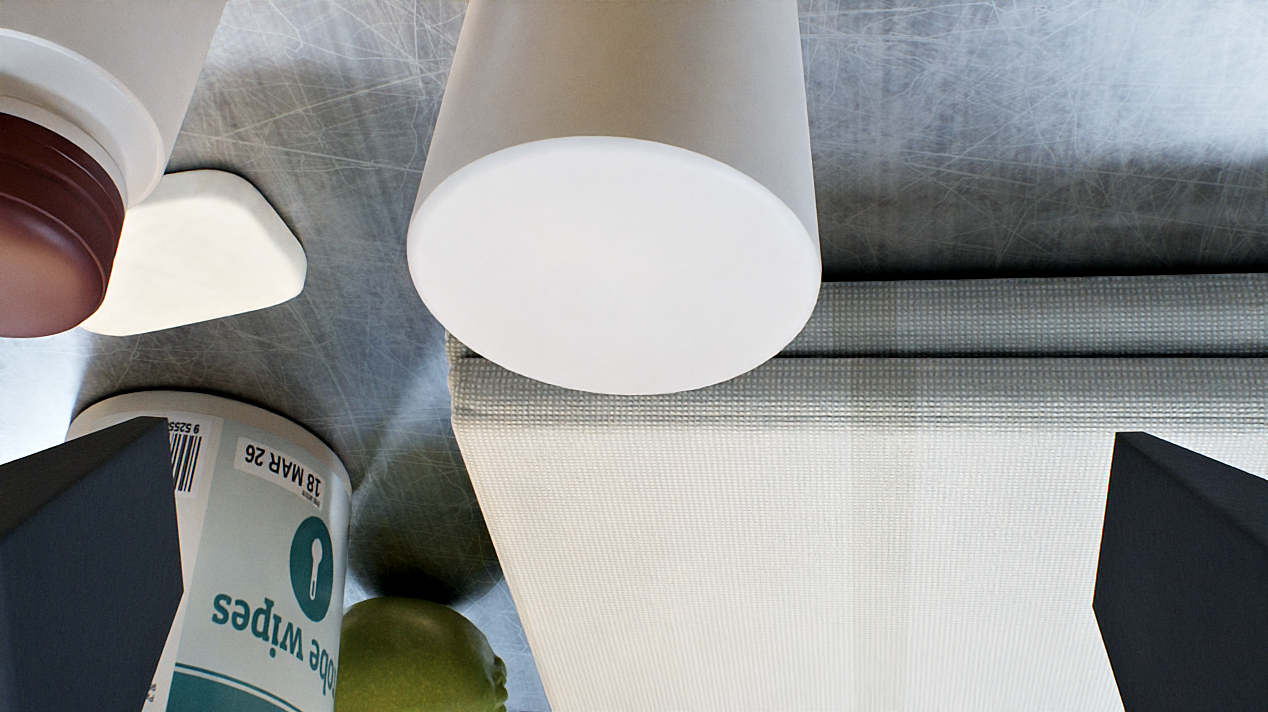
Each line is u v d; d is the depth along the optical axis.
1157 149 0.404
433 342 0.490
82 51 0.280
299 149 0.427
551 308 0.275
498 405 0.446
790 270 0.262
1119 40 0.377
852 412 0.434
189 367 0.510
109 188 0.285
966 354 0.440
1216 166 0.407
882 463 0.444
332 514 0.532
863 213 0.431
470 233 0.261
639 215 0.254
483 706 0.595
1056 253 0.438
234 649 0.483
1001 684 0.545
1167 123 0.397
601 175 0.248
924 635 0.522
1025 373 0.432
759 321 0.273
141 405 0.517
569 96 0.247
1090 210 0.423
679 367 0.285
